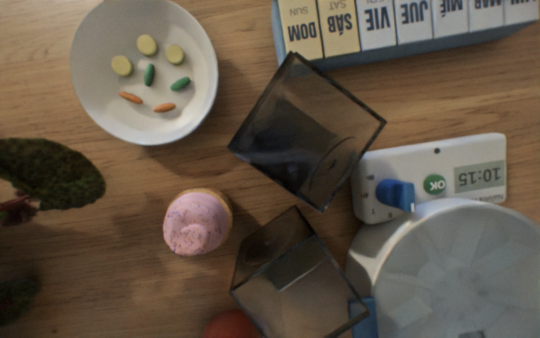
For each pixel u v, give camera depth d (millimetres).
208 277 204
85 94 160
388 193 155
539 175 209
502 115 200
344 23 154
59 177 146
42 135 180
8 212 153
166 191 192
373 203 172
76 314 202
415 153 169
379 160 168
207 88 171
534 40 192
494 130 201
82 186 162
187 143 187
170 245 143
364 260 177
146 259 199
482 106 198
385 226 176
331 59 162
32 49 172
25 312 195
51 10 169
